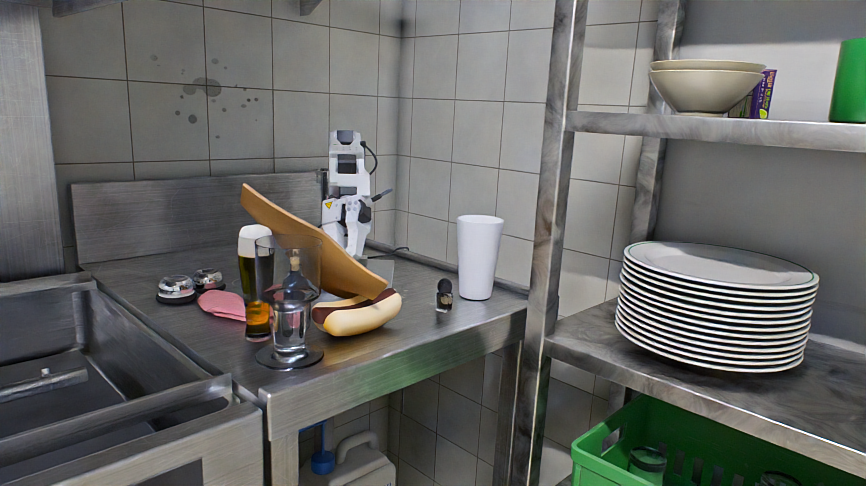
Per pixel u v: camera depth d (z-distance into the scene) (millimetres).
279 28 1288
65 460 716
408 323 871
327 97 1411
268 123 1314
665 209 1099
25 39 904
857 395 754
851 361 864
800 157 933
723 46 991
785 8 921
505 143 1339
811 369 828
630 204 1145
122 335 891
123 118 1102
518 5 1265
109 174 1104
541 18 1229
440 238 1528
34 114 931
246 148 1289
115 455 526
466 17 1370
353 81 1455
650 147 1059
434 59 1459
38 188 955
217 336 789
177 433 565
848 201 896
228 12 1202
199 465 573
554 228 855
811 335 956
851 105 657
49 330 997
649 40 1076
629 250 896
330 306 809
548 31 1221
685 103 796
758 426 691
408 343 767
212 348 750
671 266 866
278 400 625
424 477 1706
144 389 851
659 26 1020
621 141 1140
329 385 672
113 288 960
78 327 1028
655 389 777
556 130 828
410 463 1744
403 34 1524
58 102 1023
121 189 1103
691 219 1067
